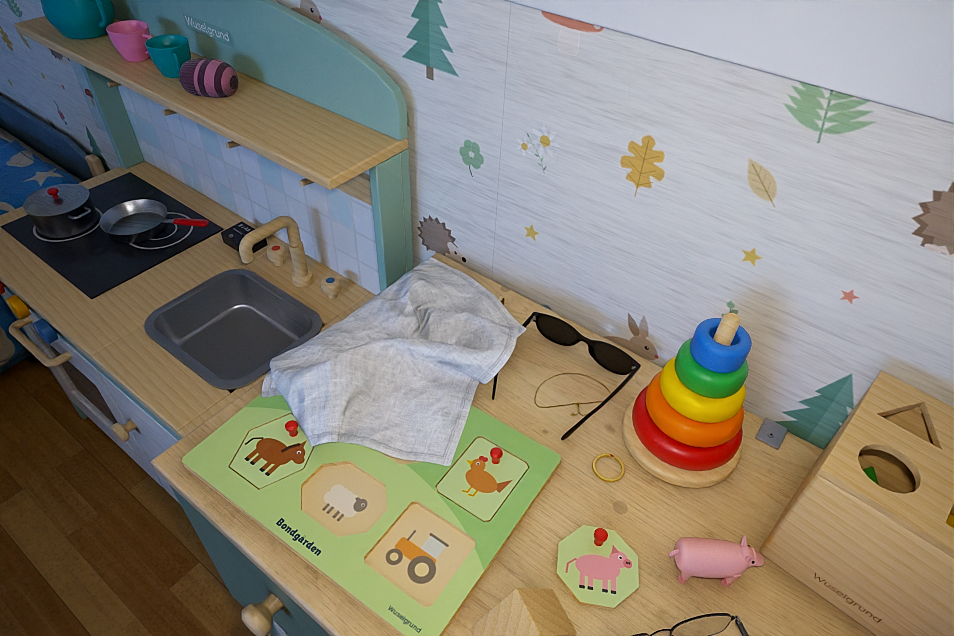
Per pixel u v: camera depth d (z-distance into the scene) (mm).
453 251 870
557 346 740
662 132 585
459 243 852
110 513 1269
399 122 754
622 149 620
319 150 747
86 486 1311
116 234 1050
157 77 880
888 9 424
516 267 808
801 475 621
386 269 868
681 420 579
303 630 607
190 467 592
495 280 848
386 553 543
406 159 795
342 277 1033
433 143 779
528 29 613
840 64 458
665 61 547
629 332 747
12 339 1430
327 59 771
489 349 670
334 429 598
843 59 455
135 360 884
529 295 822
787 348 627
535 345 740
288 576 529
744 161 552
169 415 817
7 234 1084
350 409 641
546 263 771
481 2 629
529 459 612
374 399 658
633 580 533
